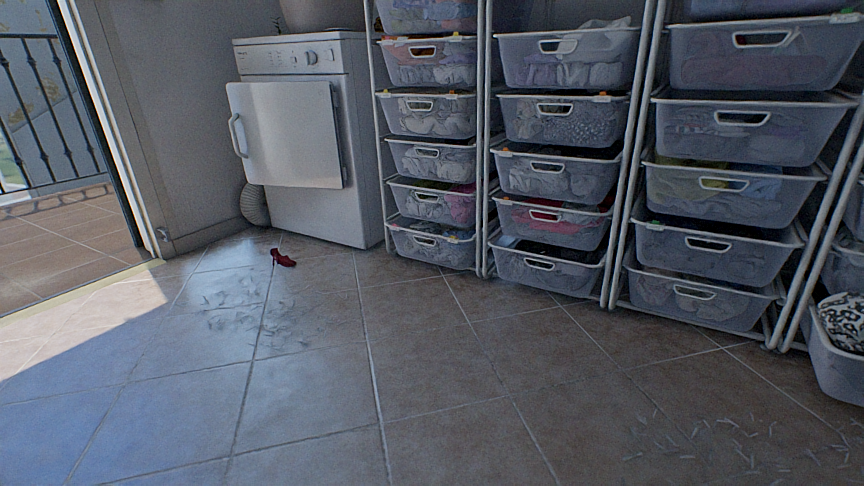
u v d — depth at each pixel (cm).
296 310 139.8
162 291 154.1
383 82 167.3
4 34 237.5
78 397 106.2
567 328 126.2
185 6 166.9
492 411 97.9
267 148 168.2
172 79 167.9
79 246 194.9
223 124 189.5
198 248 188.7
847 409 95.3
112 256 183.6
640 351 115.6
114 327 133.9
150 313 140.8
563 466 84.4
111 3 146.5
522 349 117.9
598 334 123.1
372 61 139.7
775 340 108.4
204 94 179.8
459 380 107.5
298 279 159.3
